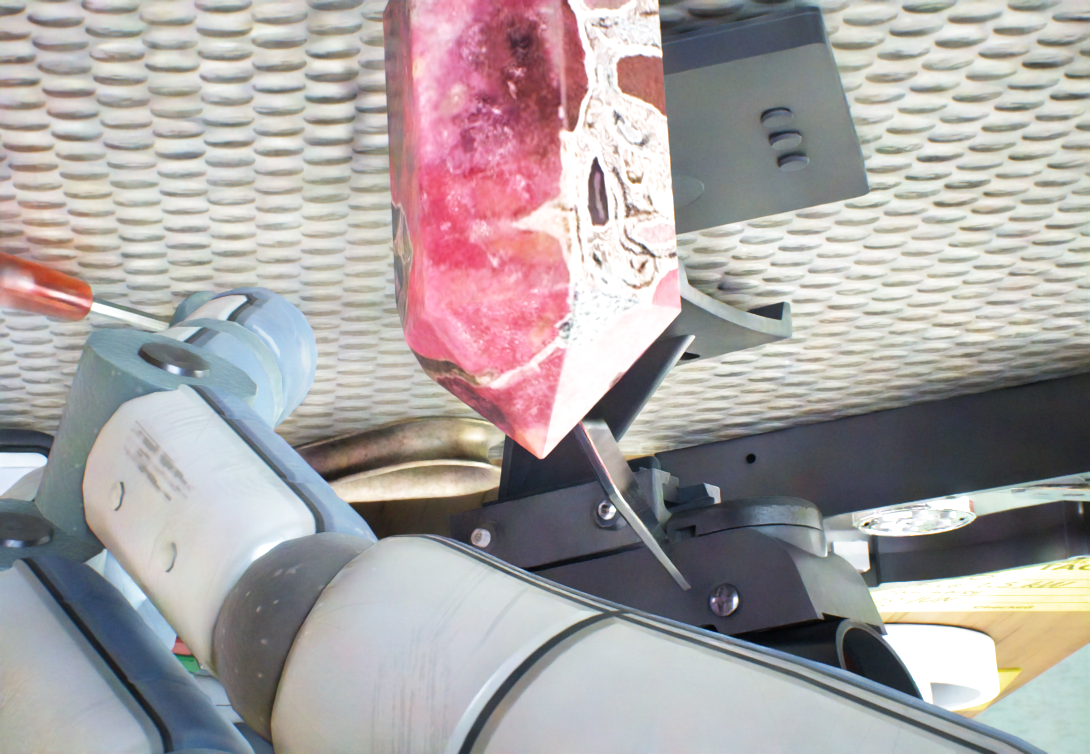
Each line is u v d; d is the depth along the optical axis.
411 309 0.451
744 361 0.702
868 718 0.177
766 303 0.657
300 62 0.507
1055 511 0.788
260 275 0.619
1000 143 0.565
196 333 0.232
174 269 0.612
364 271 0.620
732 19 0.499
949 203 0.597
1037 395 0.719
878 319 0.674
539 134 0.442
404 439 0.725
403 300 0.458
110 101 0.519
